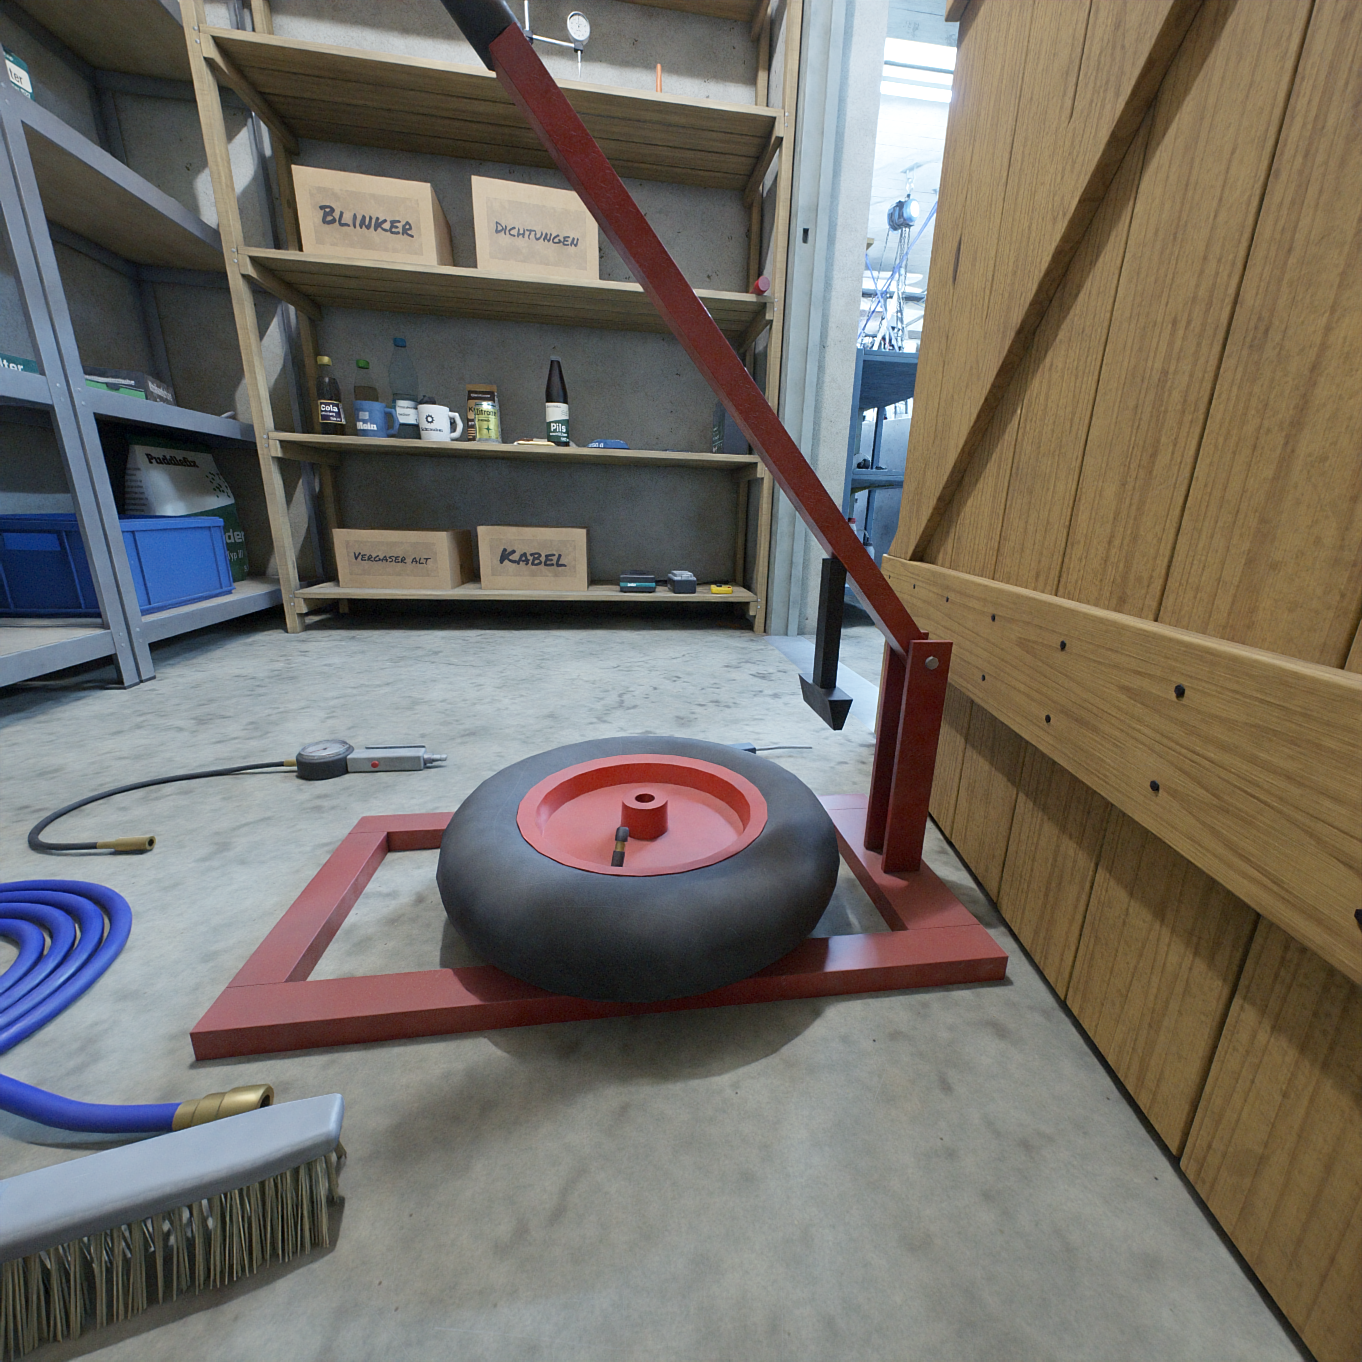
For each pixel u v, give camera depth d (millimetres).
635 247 440
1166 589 383
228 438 1873
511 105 1539
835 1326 294
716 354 468
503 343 1927
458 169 1788
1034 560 540
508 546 1818
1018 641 524
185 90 1641
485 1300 299
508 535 1810
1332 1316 273
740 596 1880
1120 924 414
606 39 1757
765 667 1506
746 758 671
